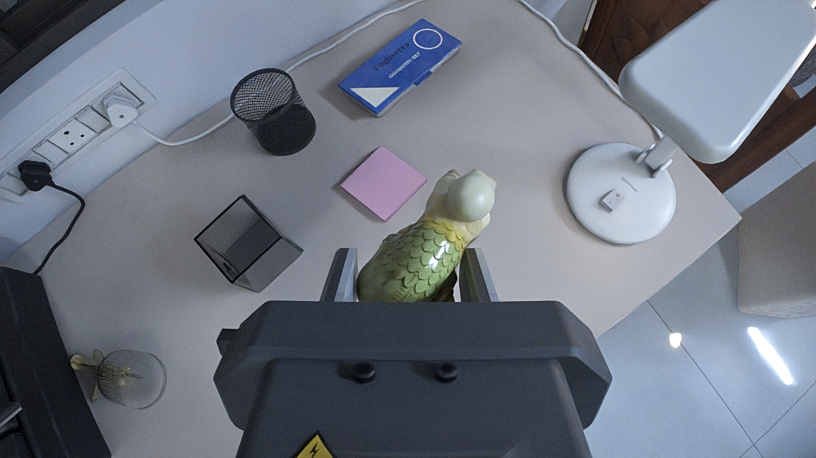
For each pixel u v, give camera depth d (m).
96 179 0.632
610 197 0.518
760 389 1.088
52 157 0.533
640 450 1.086
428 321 0.132
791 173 1.269
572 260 0.526
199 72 0.591
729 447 1.051
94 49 0.458
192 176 0.613
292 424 0.102
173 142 0.623
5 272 0.511
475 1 0.660
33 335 0.498
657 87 0.191
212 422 0.508
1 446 0.374
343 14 0.652
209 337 0.541
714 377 1.119
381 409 0.106
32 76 0.458
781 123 0.707
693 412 1.098
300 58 0.657
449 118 0.599
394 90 0.595
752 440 1.046
